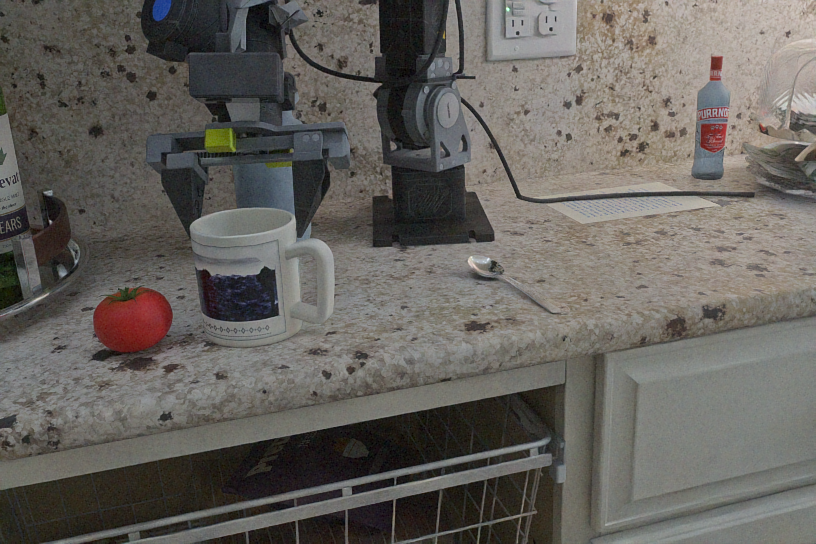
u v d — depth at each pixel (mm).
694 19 1139
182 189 681
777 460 798
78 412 570
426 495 958
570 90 1116
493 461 928
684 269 782
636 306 703
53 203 842
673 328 694
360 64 1023
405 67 878
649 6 1113
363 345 651
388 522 867
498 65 1076
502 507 836
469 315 699
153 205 1001
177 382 603
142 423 581
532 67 1090
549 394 760
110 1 920
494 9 1046
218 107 706
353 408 668
